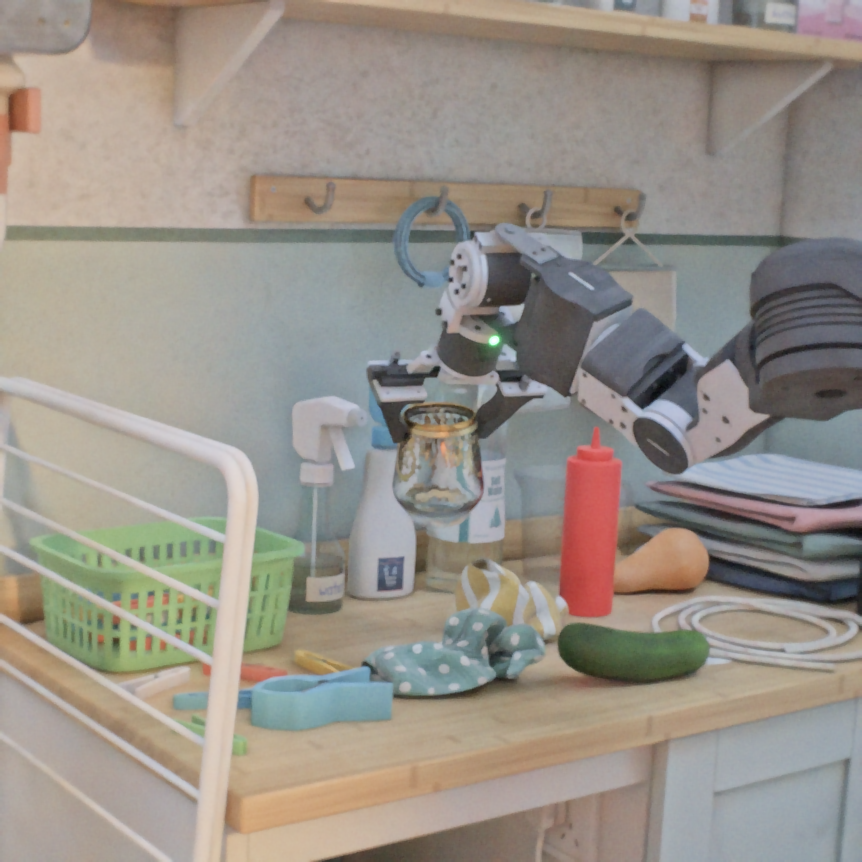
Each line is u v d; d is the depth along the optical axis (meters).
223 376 1.731
